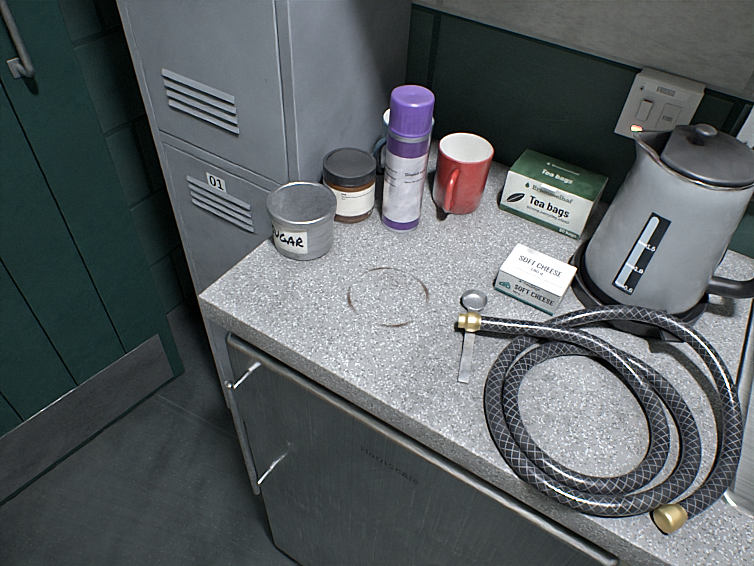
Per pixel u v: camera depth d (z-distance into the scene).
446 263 0.779
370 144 0.952
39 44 0.932
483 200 0.886
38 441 1.370
